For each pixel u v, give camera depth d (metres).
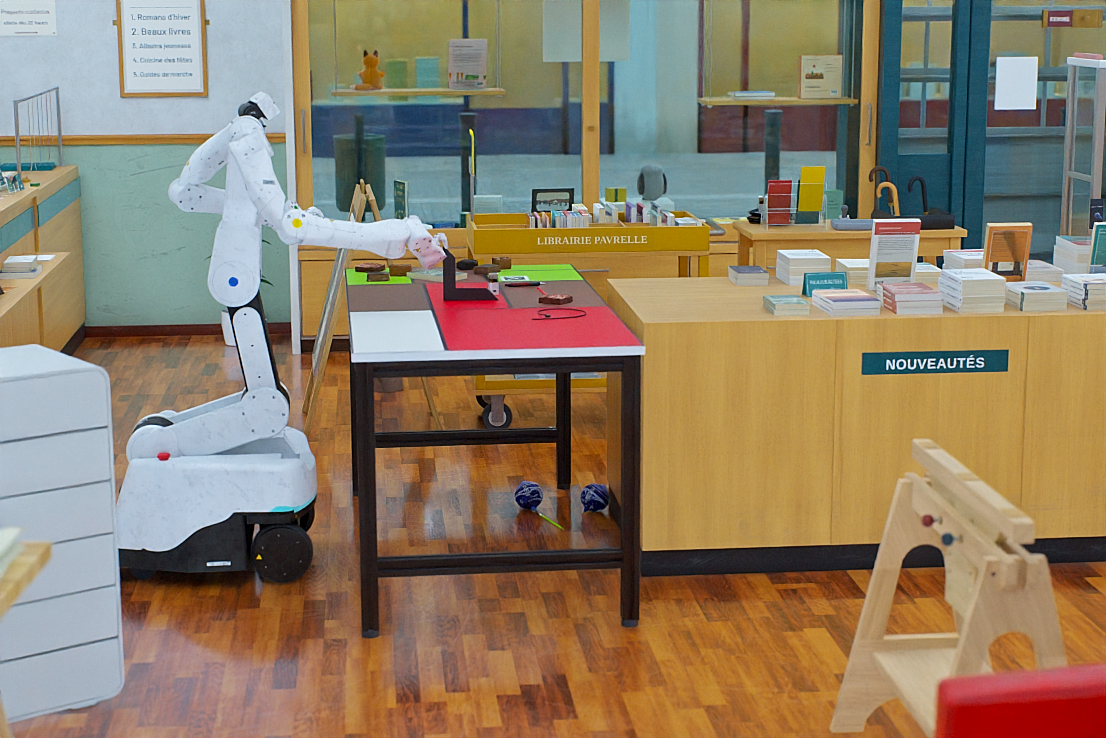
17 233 8.105
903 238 6.274
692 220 7.853
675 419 5.828
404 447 7.606
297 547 5.851
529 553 5.424
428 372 5.259
